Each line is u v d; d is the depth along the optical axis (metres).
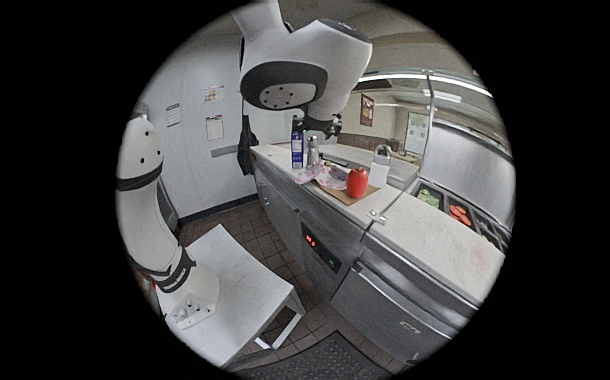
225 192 1.507
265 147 1.107
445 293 0.078
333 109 0.182
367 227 0.233
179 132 0.761
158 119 0.447
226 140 1.245
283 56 0.070
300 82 0.095
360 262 0.320
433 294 0.098
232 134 1.262
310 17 0.417
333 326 0.507
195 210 1.254
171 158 0.797
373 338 0.283
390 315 0.195
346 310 0.423
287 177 0.467
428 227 0.194
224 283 0.202
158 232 0.078
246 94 0.100
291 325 0.442
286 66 0.078
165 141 0.652
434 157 0.457
